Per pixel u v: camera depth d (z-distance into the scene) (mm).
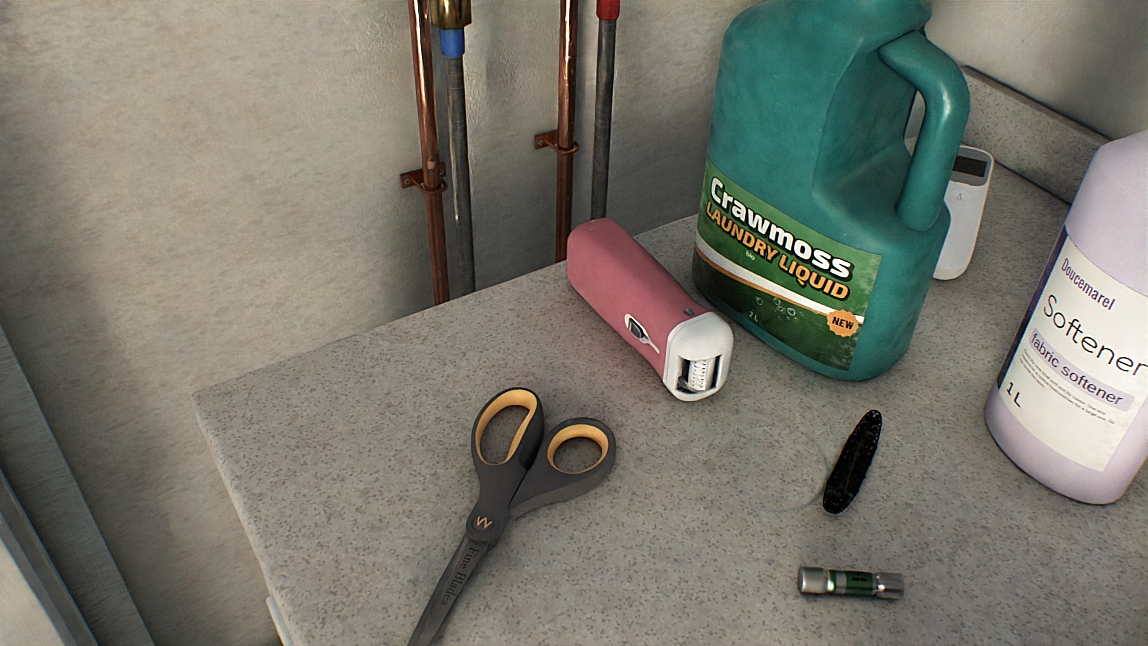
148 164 743
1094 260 494
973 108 853
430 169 851
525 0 839
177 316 835
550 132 935
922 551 536
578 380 631
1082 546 541
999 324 685
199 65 720
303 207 839
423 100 807
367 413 603
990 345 668
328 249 879
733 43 580
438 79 838
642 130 1005
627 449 587
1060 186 805
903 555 534
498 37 846
